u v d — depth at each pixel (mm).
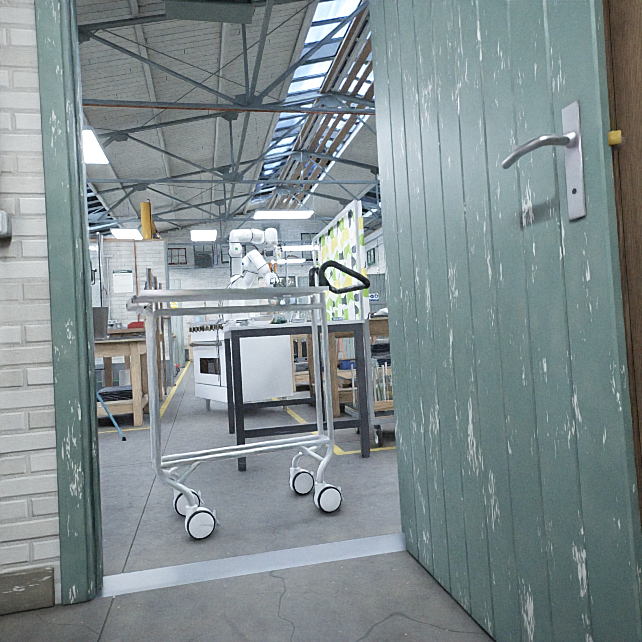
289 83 9720
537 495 1063
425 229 1512
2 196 1602
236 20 3684
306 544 1911
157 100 9214
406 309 1682
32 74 1632
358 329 3167
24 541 1578
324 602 1497
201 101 9744
